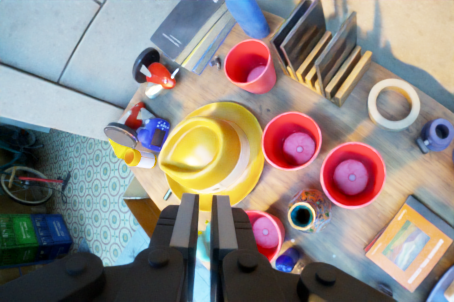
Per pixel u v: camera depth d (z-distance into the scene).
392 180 0.394
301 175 0.480
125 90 0.770
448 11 0.235
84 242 2.006
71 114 0.656
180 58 0.587
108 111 0.752
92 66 0.630
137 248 1.670
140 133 0.608
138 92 0.759
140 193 1.159
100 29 0.576
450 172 0.341
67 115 0.647
